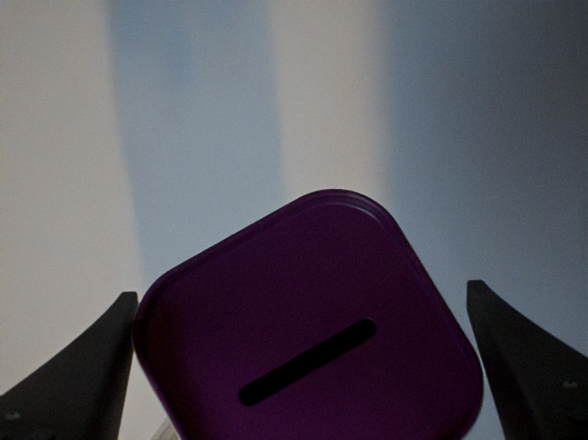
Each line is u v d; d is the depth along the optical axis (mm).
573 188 580
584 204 580
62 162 612
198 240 610
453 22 573
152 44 594
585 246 584
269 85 590
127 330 274
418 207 592
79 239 619
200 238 610
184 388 280
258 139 596
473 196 587
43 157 613
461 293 597
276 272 286
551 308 592
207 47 591
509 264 591
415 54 578
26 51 604
